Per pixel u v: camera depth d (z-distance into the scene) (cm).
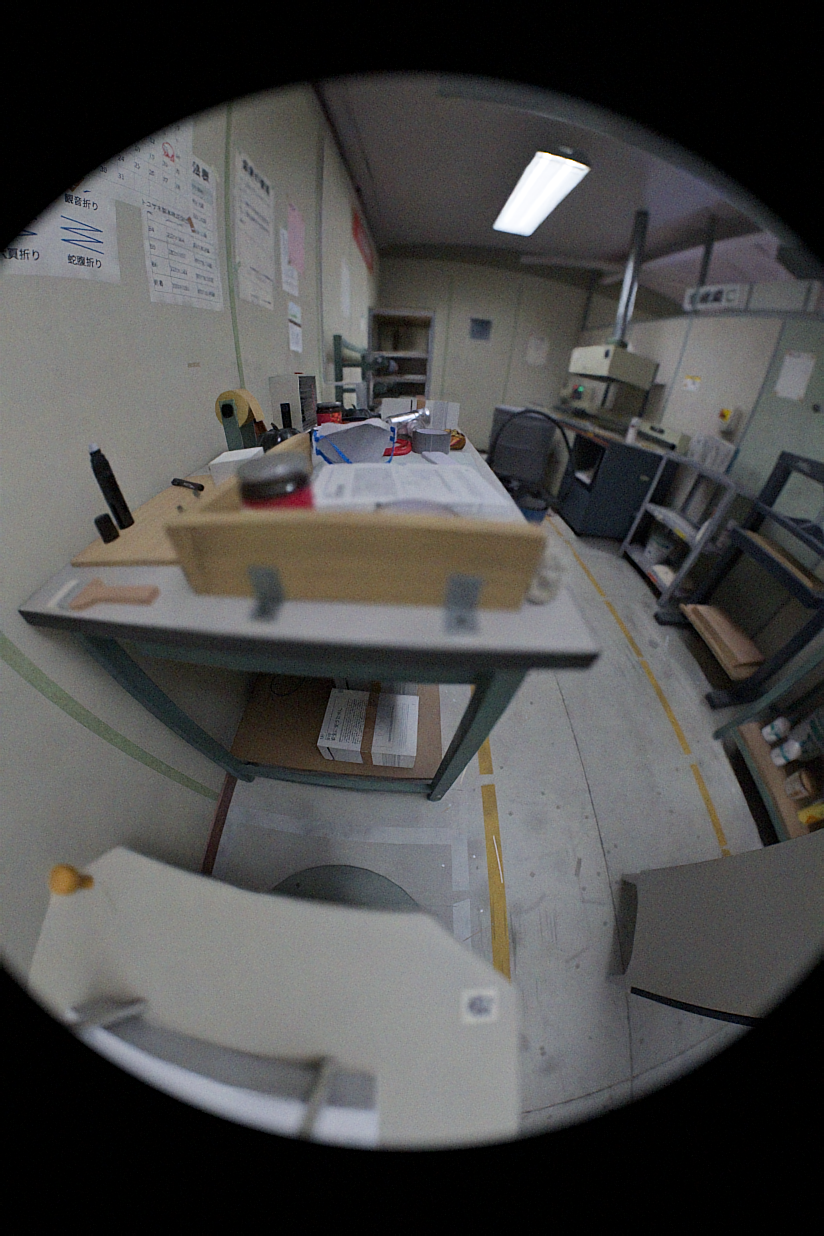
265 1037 9.5
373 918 18.7
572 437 217.2
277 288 71.8
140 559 29.3
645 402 185.6
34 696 24.9
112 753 38.7
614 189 76.0
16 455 19.1
